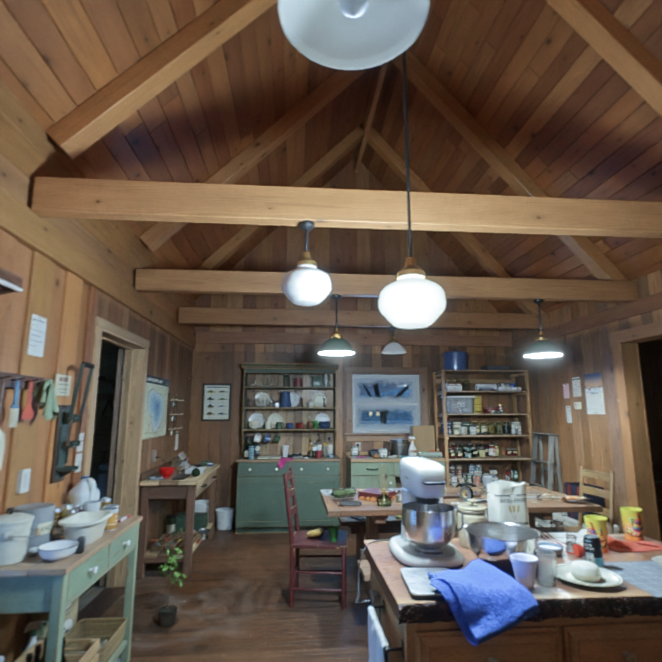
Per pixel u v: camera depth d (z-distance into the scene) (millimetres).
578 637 1304
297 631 3039
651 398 6619
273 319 5351
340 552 4735
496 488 1863
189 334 5839
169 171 3613
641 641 1313
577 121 3629
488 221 2506
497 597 1281
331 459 5610
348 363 6339
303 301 2343
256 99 3771
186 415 5867
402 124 5450
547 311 5685
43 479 2546
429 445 5992
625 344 4408
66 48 2225
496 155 4423
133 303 3793
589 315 4856
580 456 5012
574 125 3673
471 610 1255
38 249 2386
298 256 6547
